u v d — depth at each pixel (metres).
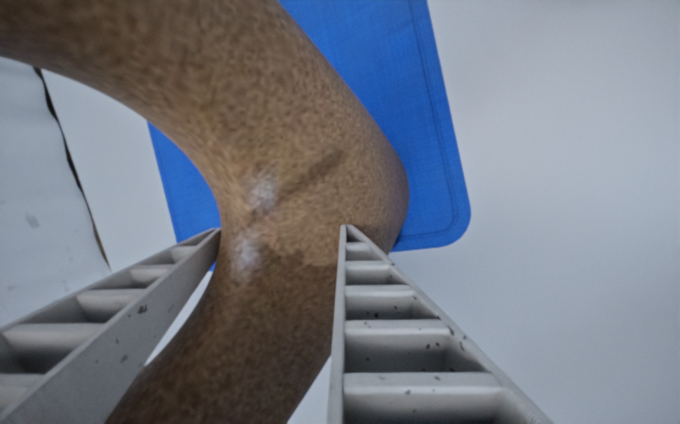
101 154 0.424
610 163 0.150
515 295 0.181
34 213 0.419
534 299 0.176
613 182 0.151
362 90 0.207
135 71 0.061
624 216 0.151
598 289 0.160
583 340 0.167
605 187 0.153
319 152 0.104
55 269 0.420
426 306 0.066
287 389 0.097
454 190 0.186
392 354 0.062
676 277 0.144
